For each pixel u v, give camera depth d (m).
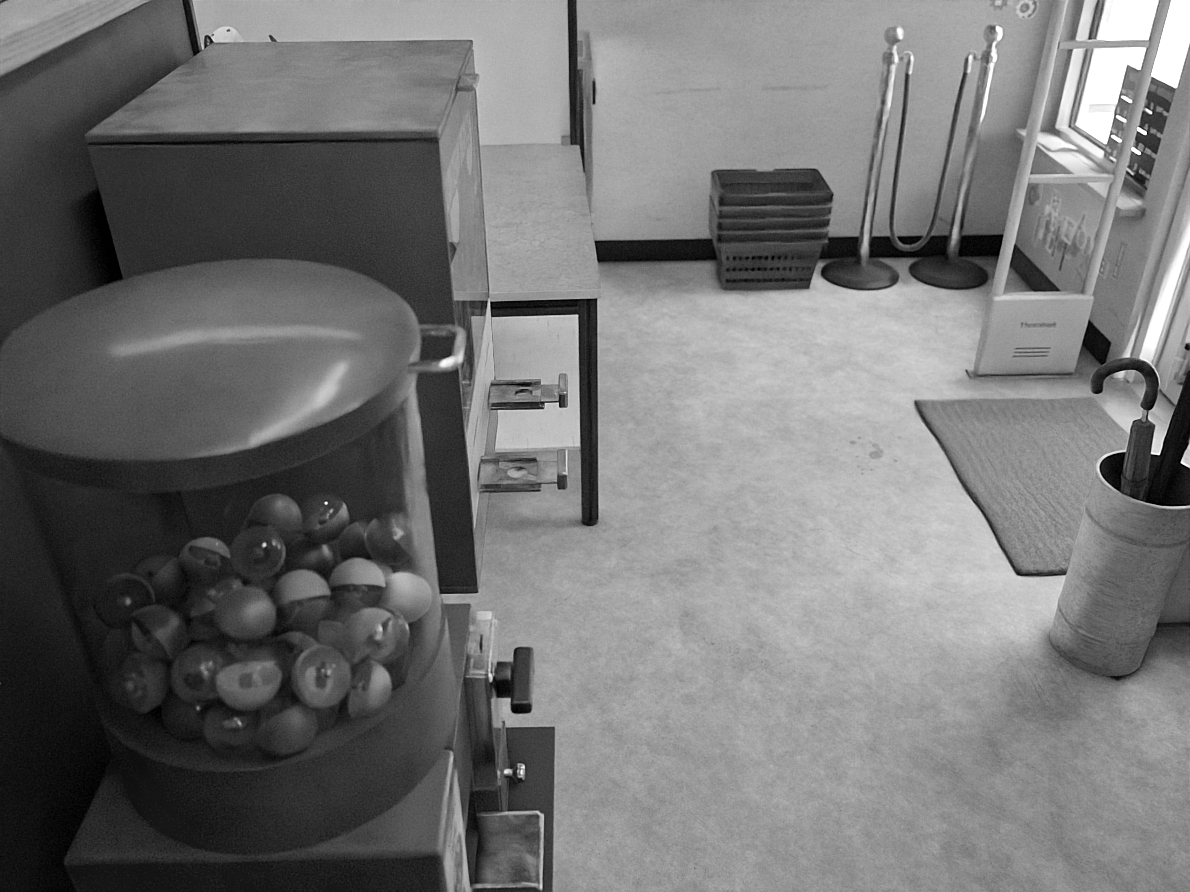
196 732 0.869
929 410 3.378
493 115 3.450
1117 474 2.328
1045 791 2.109
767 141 4.218
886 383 3.554
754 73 4.073
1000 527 2.843
